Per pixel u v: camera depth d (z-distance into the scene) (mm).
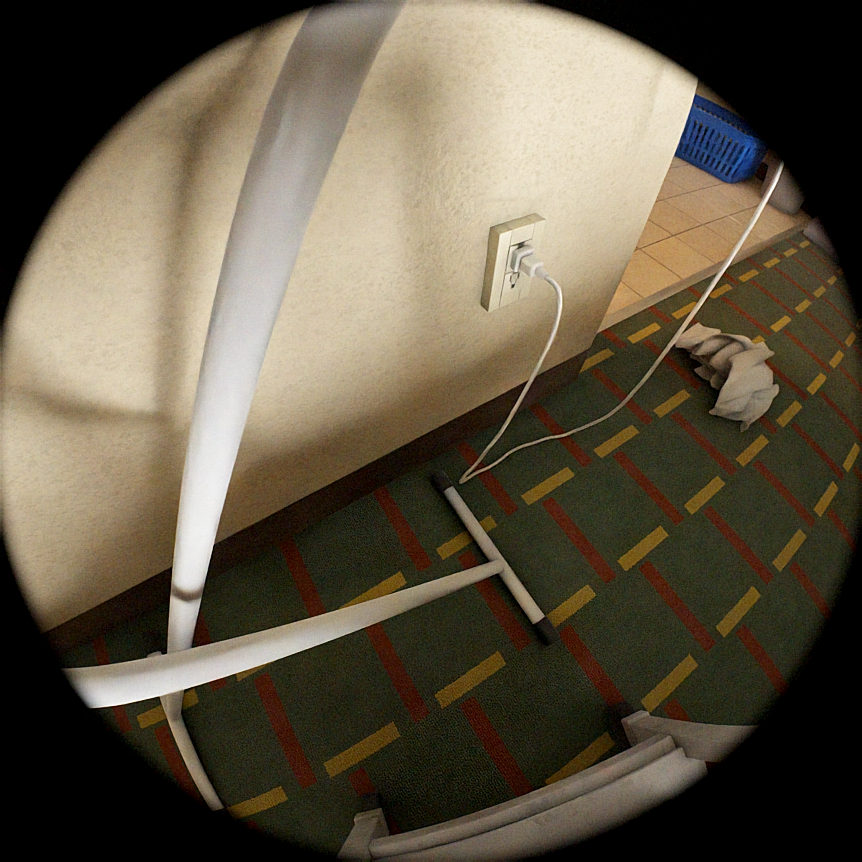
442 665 601
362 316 425
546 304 610
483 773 516
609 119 387
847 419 859
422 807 491
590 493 761
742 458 801
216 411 145
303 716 557
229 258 112
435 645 617
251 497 566
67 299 245
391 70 252
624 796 336
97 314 267
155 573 572
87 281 246
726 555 687
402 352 508
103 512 417
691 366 945
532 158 380
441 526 726
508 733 546
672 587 660
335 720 555
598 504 748
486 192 386
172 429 393
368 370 498
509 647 615
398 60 248
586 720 552
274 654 243
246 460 498
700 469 787
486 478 779
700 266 1186
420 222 373
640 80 359
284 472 565
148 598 608
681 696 562
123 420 349
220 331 125
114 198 219
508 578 652
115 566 502
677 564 682
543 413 865
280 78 84
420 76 265
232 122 227
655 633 619
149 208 238
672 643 609
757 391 862
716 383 884
